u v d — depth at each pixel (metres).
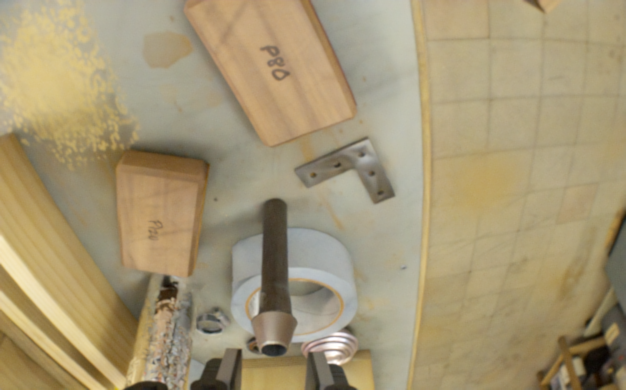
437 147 1.181
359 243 0.366
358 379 0.469
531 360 2.182
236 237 0.368
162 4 0.225
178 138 0.298
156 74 0.261
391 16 0.222
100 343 0.387
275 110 0.249
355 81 0.258
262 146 0.300
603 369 2.035
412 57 0.240
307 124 0.254
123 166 0.287
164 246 0.340
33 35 0.234
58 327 0.357
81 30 0.235
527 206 1.310
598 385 2.012
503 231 1.409
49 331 0.379
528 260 1.516
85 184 0.331
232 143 0.300
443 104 1.073
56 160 0.314
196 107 0.279
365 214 0.341
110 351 0.403
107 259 0.398
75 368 0.417
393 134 0.285
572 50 0.850
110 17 0.230
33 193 0.316
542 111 1.027
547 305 1.750
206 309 0.447
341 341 0.437
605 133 1.024
